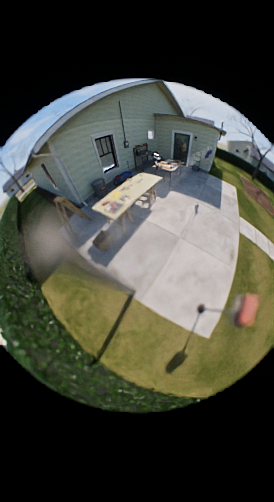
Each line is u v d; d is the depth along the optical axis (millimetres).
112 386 671
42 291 2016
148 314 1745
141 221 2835
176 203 3100
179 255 2278
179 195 3304
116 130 2366
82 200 3216
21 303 1055
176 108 2828
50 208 3919
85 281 2162
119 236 584
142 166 4208
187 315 1654
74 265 332
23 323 751
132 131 2836
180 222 2718
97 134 2049
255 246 2066
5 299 696
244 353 740
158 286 2007
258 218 2584
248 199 3245
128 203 2130
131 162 4087
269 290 1346
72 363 805
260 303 1295
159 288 1985
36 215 3903
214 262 2095
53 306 1844
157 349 1364
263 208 2928
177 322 1615
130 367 1176
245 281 1701
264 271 1658
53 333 1143
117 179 3661
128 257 2366
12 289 1028
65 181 2427
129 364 1219
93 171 2958
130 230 2719
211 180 3927
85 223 3027
